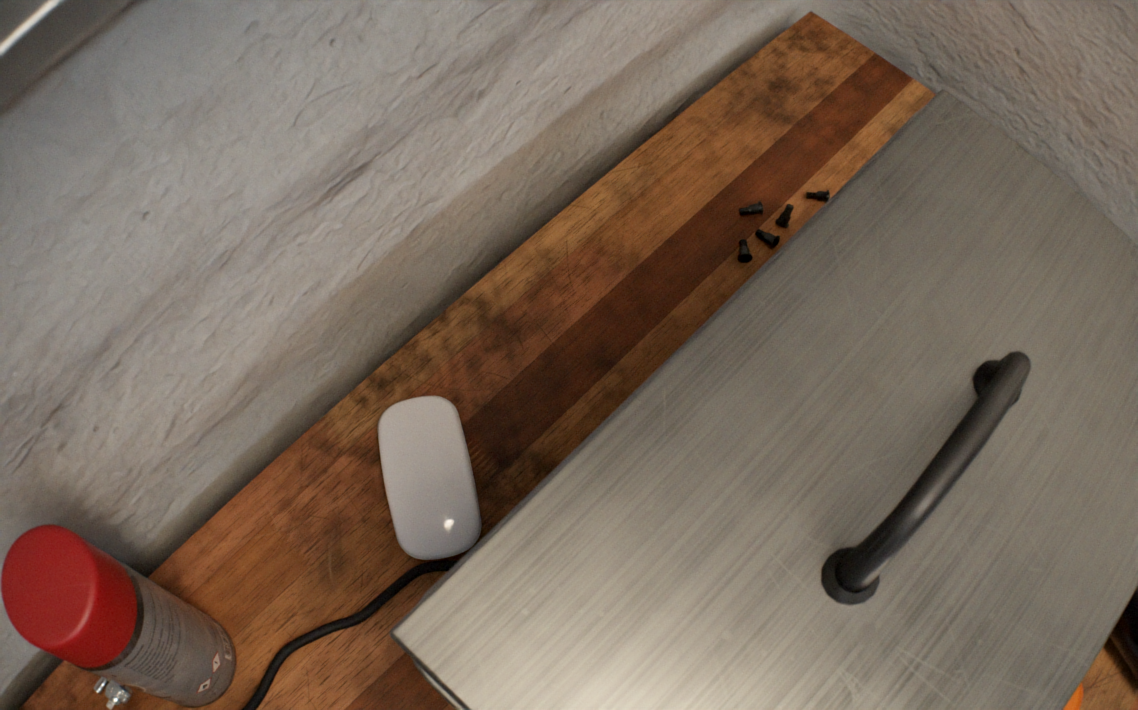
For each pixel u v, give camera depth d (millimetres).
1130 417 342
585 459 332
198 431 602
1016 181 392
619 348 666
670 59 779
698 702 296
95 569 385
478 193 681
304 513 609
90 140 367
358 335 697
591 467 331
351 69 468
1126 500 326
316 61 444
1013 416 342
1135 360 354
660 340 669
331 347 680
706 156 741
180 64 380
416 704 557
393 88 506
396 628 305
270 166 471
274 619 577
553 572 315
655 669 301
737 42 833
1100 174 760
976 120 407
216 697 547
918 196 386
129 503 582
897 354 353
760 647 304
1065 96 729
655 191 725
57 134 350
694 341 353
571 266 694
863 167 398
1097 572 314
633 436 336
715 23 796
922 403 344
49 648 367
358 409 642
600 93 720
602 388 652
